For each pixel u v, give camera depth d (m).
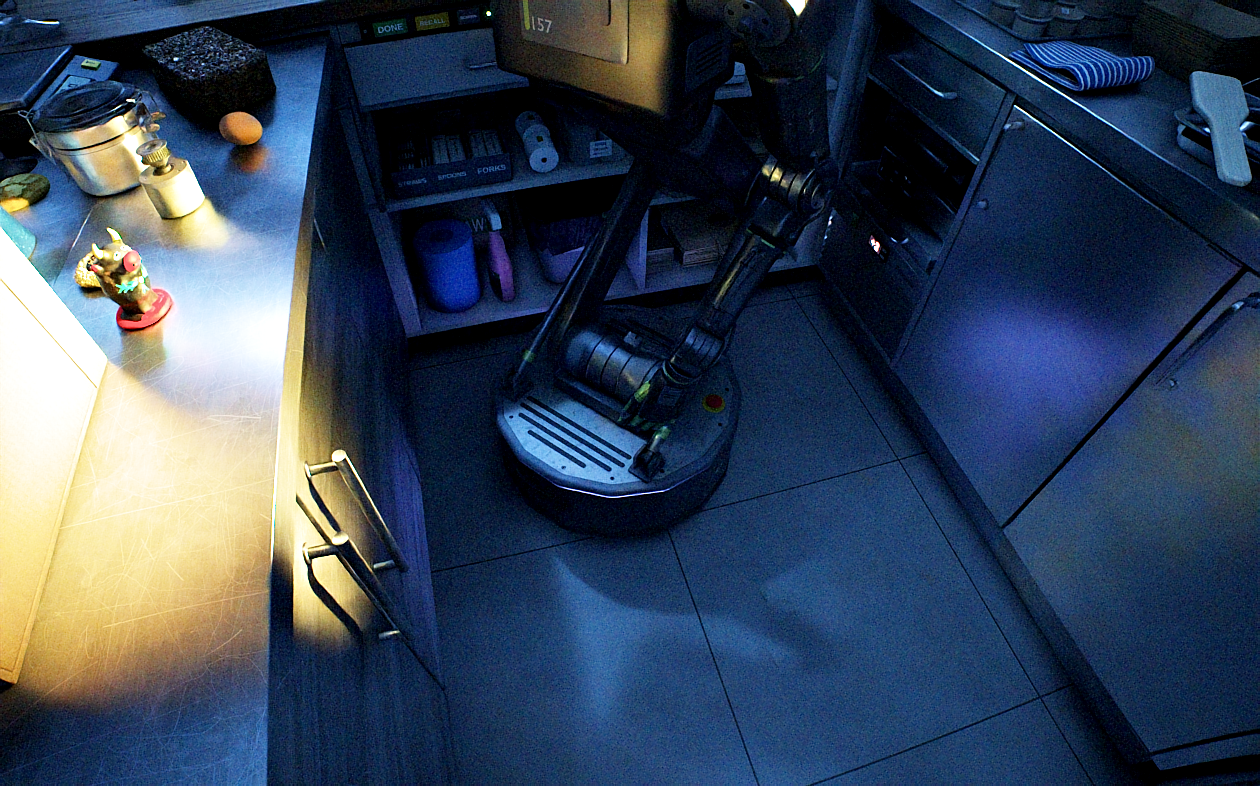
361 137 1.153
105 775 0.325
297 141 0.785
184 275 0.615
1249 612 0.763
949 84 1.111
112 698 0.353
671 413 1.125
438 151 1.451
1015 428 1.137
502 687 1.202
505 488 1.495
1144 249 0.817
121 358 0.541
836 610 1.285
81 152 0.672
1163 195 0.760
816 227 1.734
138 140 0.706
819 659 1.220
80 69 0.900
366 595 0.733
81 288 0.609
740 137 1.021
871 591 1.308
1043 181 0.961
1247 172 0.631
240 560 0.414
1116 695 0.987
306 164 0.746
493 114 1.520
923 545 1.371
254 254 0.632
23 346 0.430
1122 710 0.979
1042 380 1.051
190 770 0.328
